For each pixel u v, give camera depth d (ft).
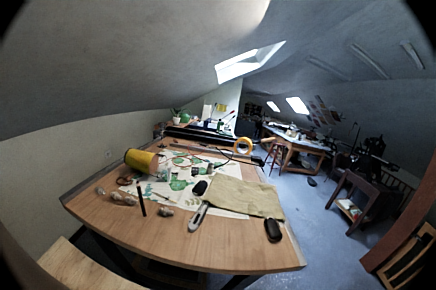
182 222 0.906
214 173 1.741
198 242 0.759
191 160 2.011
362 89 5.128
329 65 5.217
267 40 3.166
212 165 1.659
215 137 3.043
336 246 2.761
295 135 8.367
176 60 2.561
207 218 0.992
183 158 2.031
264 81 14.724
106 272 0.507
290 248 0.726
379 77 3.201
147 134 5.997
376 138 2.910
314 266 2.281
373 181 3.072
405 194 3.214
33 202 0.932
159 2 0.853
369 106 5.344
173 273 1.609
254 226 0.953
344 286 1.317
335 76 6.240
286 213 4.726
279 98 21.589
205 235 0.826
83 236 2.092
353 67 4.080
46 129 1.305
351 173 3.842
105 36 0.891
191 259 0.626
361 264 1.689
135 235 0.684
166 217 0.918
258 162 2.386
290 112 22.351
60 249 0.433
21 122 0.640
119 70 1.726
